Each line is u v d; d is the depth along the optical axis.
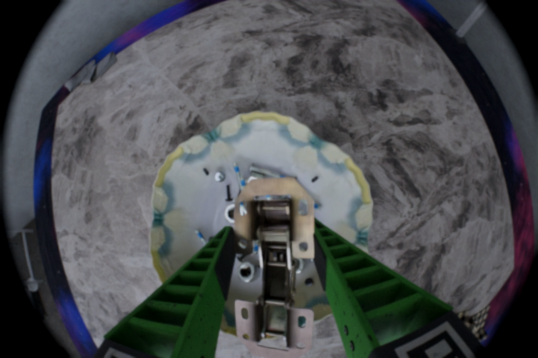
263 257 0.106
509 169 0.256
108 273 0.253
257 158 0.246
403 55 0.311
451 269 0.233
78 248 0.262
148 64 0.329
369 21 0.332
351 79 0.300
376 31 0.325
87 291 0.245
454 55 0.318
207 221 0.246
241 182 0.225
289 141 0.226
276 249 0.117
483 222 0.242
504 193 0.247
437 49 0.318
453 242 0.242
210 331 0.051
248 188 0.108
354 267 0.067
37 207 0.285
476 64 0.315
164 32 0.347
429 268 0.238
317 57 0.310
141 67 0.329
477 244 0.235
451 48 0.323
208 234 0.244
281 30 0.327
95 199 0.280
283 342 0.229
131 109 0.309
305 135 0.215
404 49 0.315
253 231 0.103
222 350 0.228
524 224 0.223
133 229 0.268
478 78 0.305
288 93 0.298
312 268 0.226
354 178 0.205
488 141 0.271
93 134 0.306
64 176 0.293
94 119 0.313
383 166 0.272
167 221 0.211
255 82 0.304
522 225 0.224
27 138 0.453
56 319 0.912
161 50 0.334
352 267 0.067
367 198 0.198
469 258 0.232
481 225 0.241
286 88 0.300
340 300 0.054
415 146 0.275
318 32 0.324
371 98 0.293
